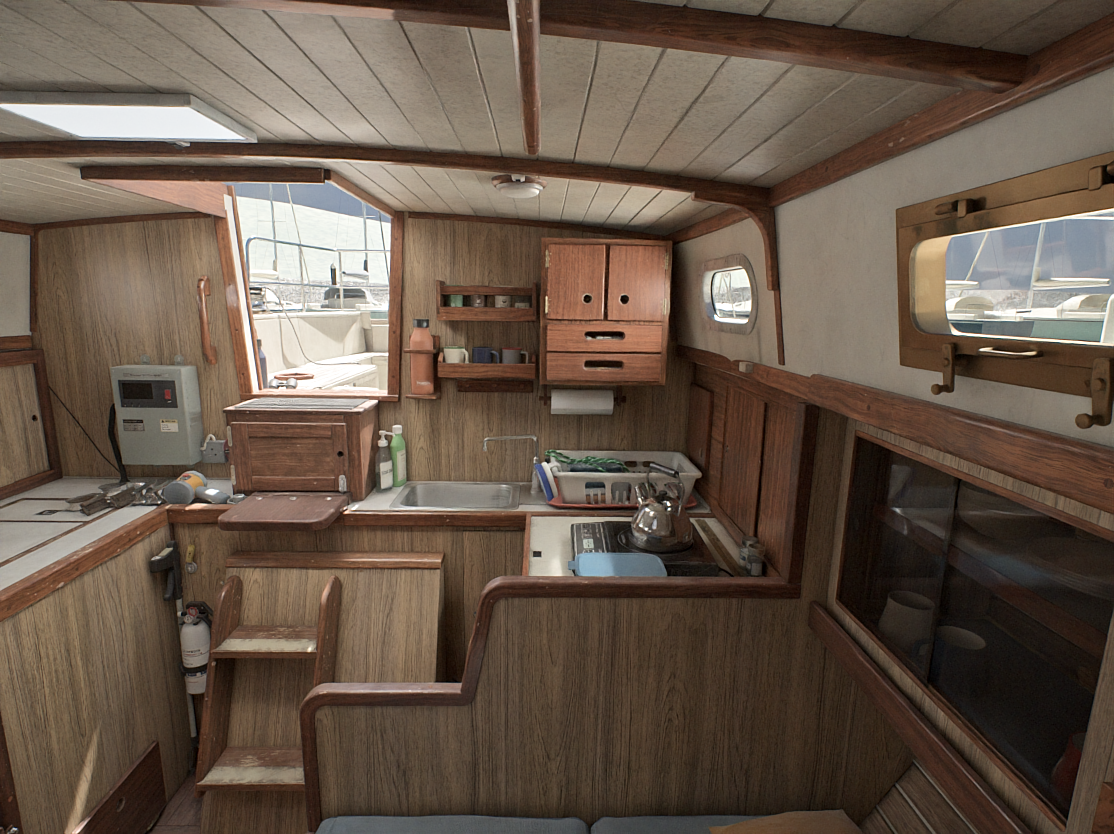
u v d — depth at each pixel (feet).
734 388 5.808
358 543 6.423
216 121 3.333
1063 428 2.035
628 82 2.537
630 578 4.170
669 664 4.242
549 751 4.361
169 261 6.941
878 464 3.980
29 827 4.612
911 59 1.918
